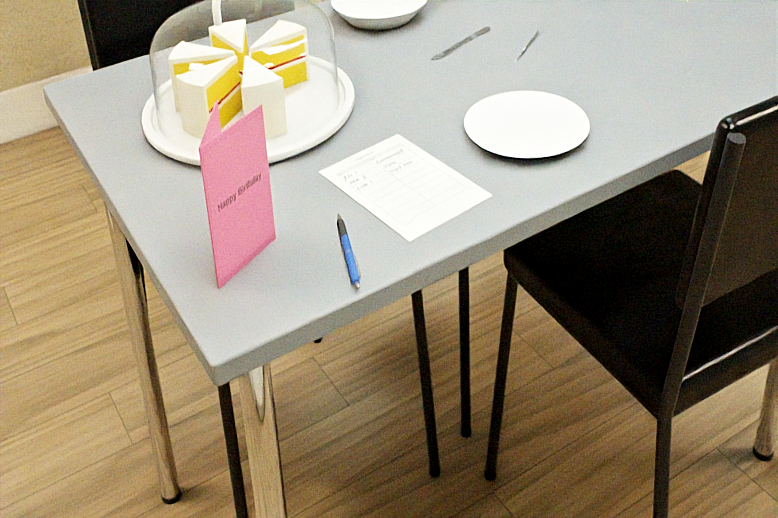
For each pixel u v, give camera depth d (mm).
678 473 1841
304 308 1011
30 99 3094
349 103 1350
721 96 1340
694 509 1771
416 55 1510
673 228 1595
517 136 1278
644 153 1227
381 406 2033
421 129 1313
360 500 1833
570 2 1649
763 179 1152
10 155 3027
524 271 1557
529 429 1955
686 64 1428
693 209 1637
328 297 1024
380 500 1830
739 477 1825
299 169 1245
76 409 2079
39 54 3070
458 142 1278
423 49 1527
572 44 1509
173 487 1839
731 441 1898
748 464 1849
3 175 2926
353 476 1882
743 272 1241
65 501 1873
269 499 1133
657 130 1273
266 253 1097
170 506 1848
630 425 1948
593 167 1207
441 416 1999
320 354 2178
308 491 1858
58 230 2659
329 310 1007
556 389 2044
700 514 1761
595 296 1462
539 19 1597
